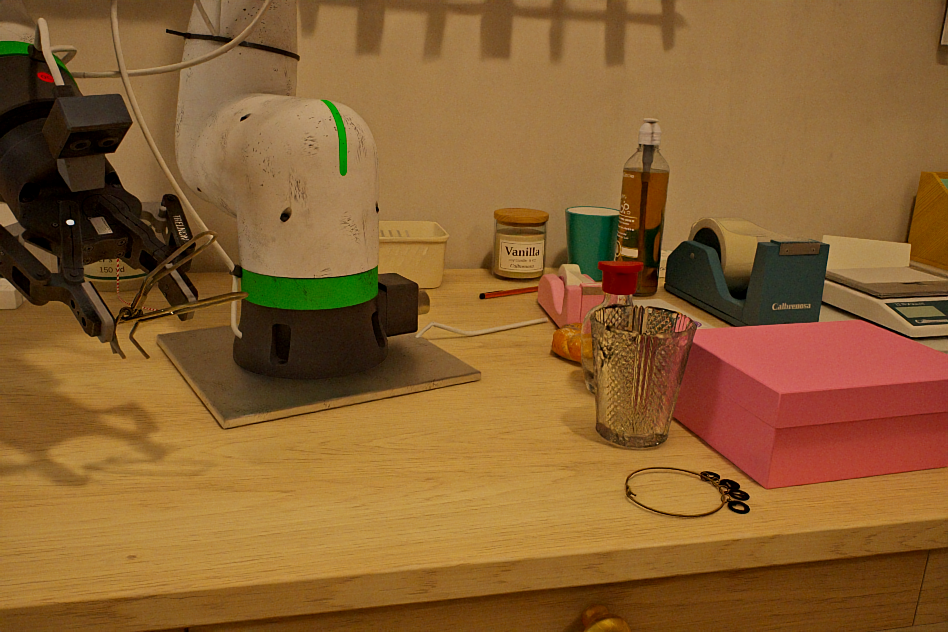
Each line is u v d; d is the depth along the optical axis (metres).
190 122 0.863
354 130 0.738
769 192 1.368
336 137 0.725
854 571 0.622
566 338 0.874
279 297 0.757
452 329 0.923
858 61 1.335
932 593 0.649
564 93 1.244
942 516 0.585
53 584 0.470
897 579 0.634
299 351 0.764
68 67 1.089
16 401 0.717
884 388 0.611
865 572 0.625
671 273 1.158
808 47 1.309
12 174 0.561
